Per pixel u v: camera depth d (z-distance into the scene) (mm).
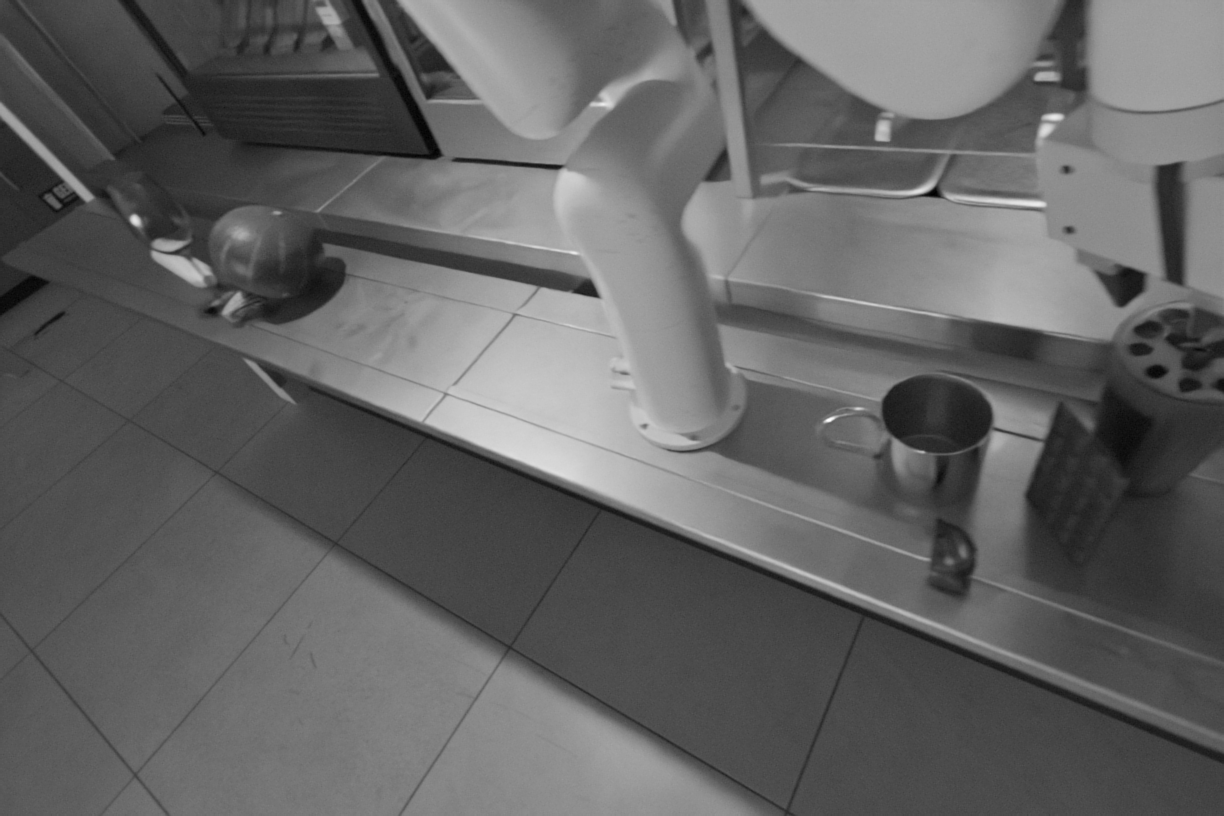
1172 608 465
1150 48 273
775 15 294
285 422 2264
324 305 1044
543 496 1757
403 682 1515
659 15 495
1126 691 441
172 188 1428
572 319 849
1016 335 597
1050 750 1115
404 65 1006
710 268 759
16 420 2758
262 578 1834
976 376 669
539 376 800
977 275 643
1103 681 448
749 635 1374
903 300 647
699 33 914
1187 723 423
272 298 1105
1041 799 1078
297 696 1565
